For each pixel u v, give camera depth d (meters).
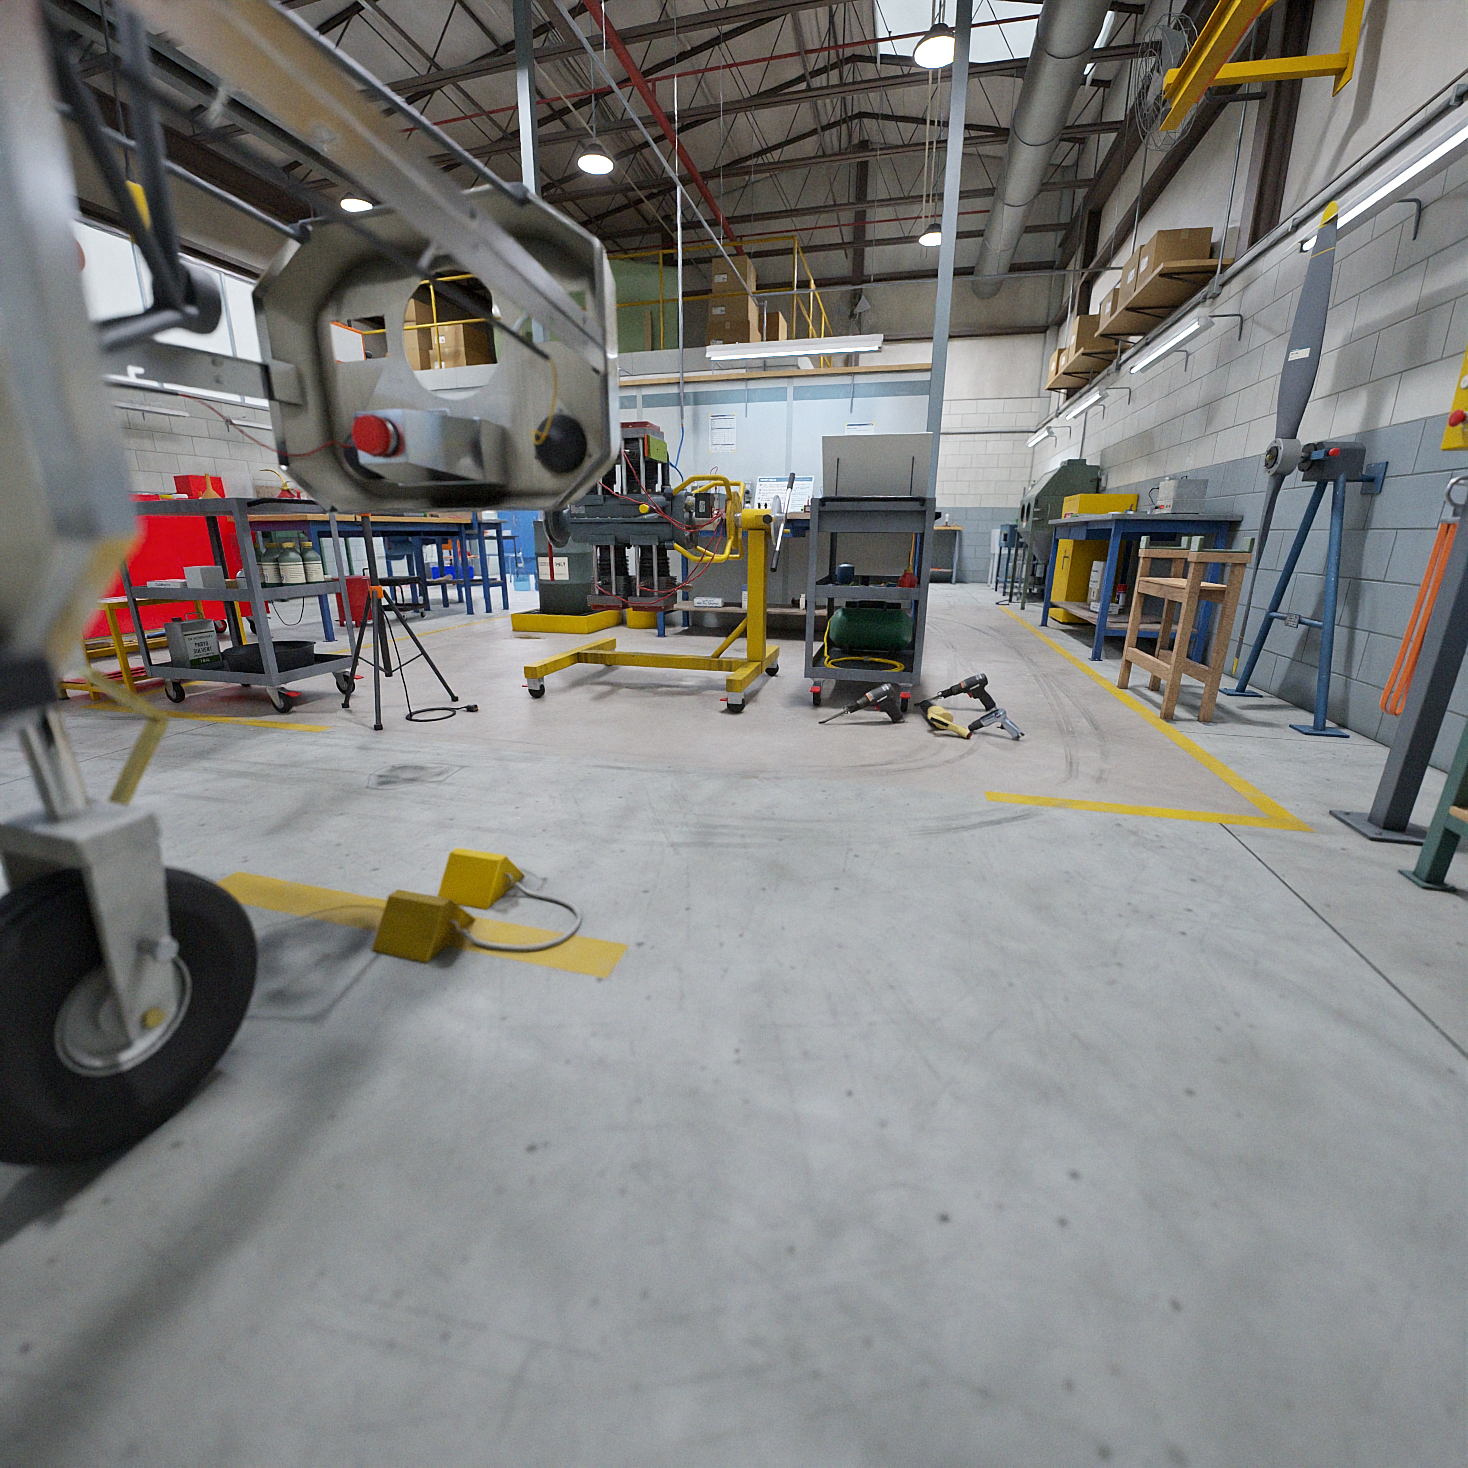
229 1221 0.695
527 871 1.461
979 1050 0.952
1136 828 1.683
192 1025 0.842
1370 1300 0.615
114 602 2.709
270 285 1.264
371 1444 0.517
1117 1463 0.506
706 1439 0.527
